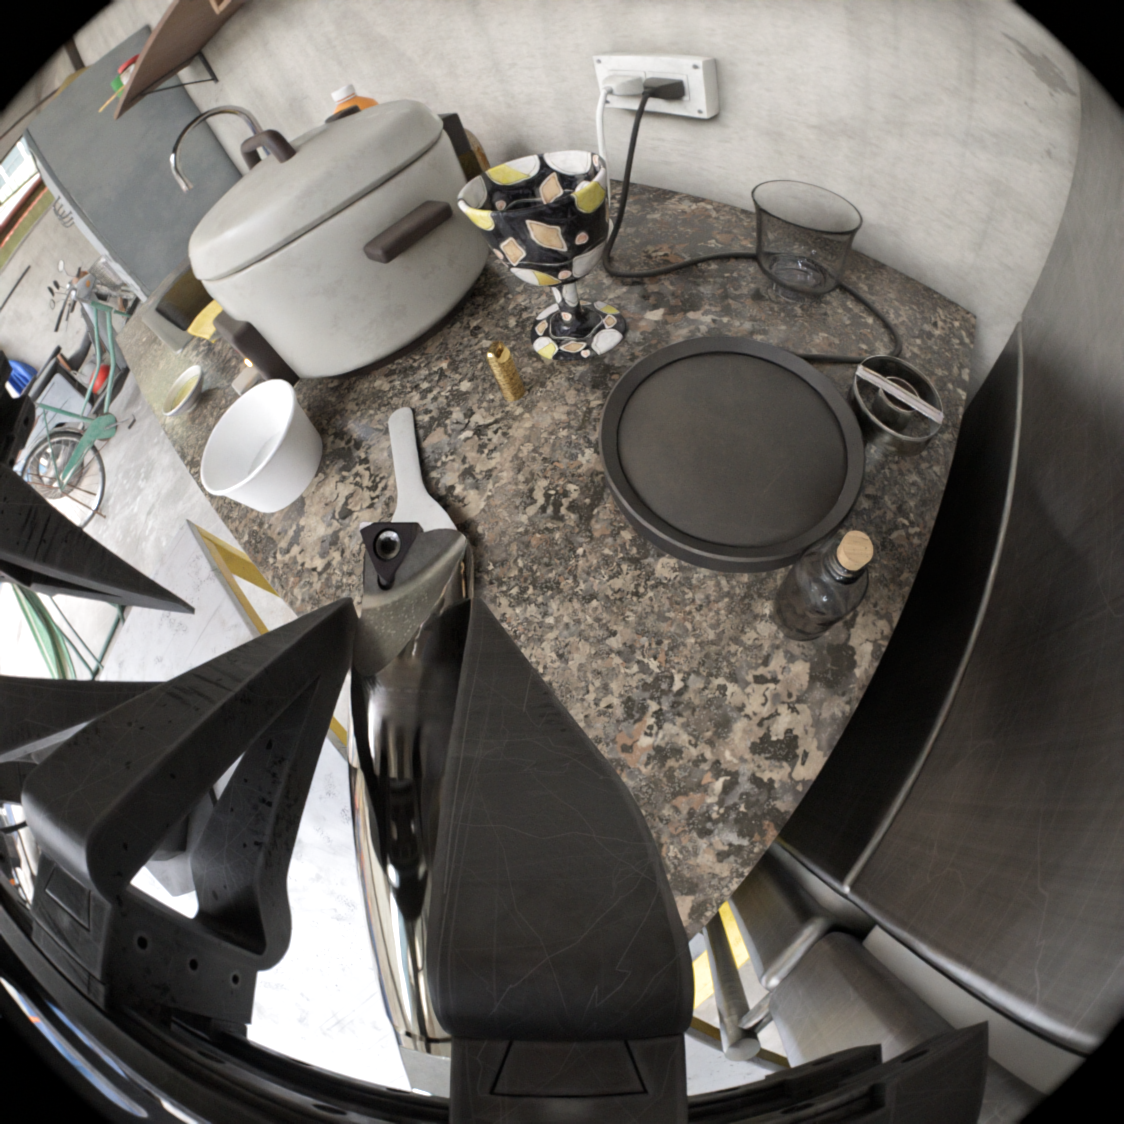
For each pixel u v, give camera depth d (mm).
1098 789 53
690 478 301
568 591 308
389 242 280
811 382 309
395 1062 223
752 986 765
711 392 321
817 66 204
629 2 220
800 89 242
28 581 74
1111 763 52
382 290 330
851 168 292
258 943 53
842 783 261
